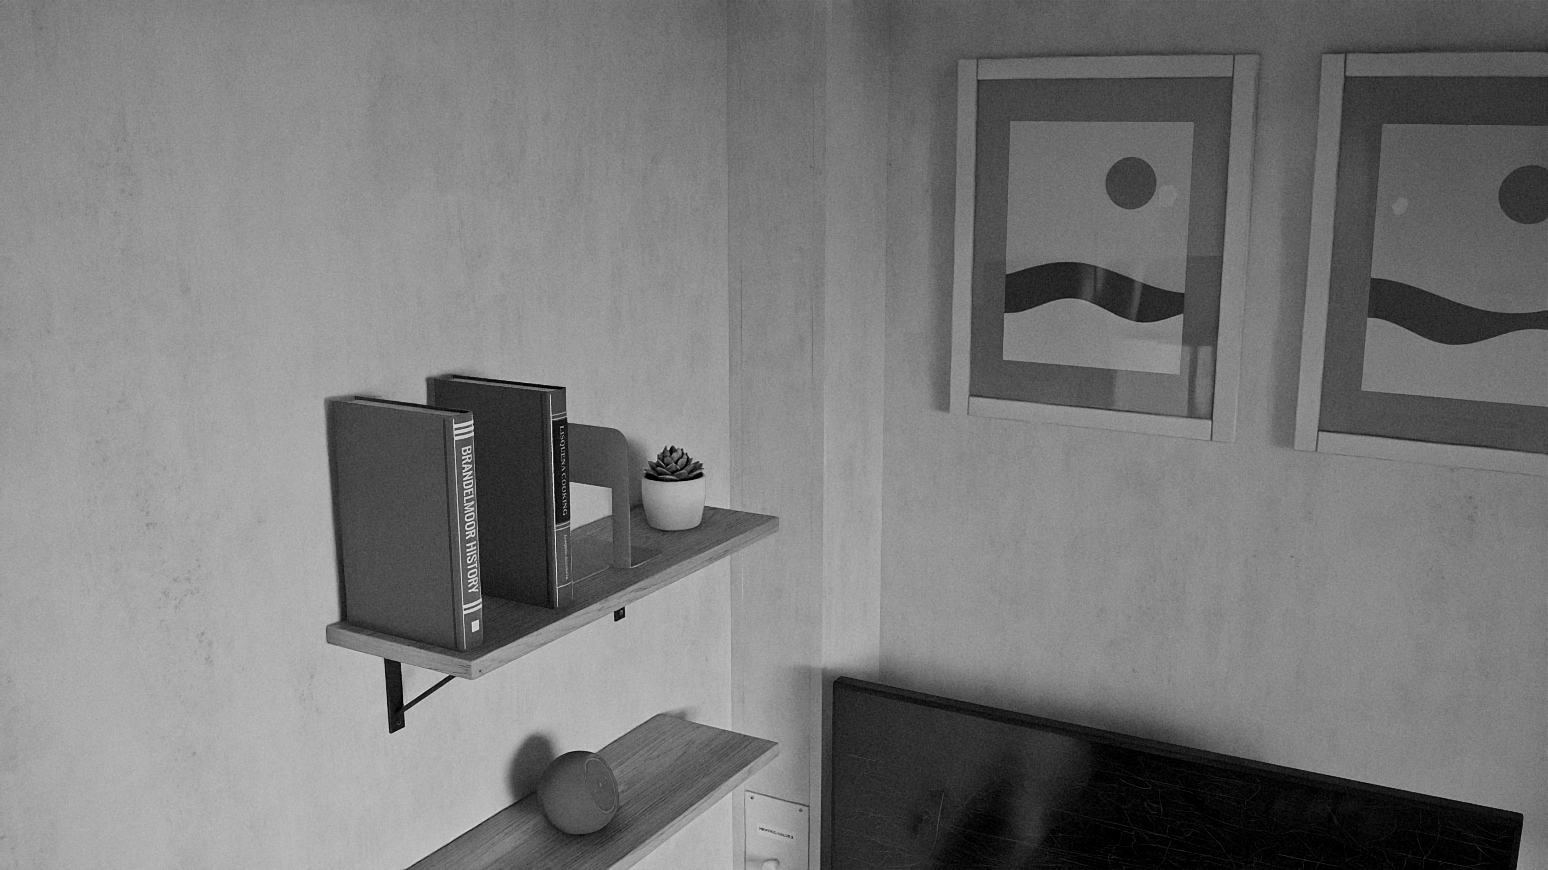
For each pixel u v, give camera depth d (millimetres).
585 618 1499
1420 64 1714
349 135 1400
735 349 2077
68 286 1150
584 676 1850
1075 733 1853
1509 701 1820
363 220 1429
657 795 1765
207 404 1285
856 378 2103
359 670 1490
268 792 1395
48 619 1164
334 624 1443
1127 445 2016
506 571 1515
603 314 1804
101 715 1218
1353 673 1915
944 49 2042
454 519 1340
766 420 2073
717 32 1966
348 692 1479
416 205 1493
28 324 1122
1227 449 1946
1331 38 1782
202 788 1323
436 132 1507
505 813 1716
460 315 1571
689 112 1927
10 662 1137
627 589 1563
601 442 1616
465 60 1534
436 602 1372
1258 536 1947
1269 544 1941
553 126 1677
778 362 2045
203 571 1300
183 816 1306
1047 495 2091
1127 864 1849
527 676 1744
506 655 1389
